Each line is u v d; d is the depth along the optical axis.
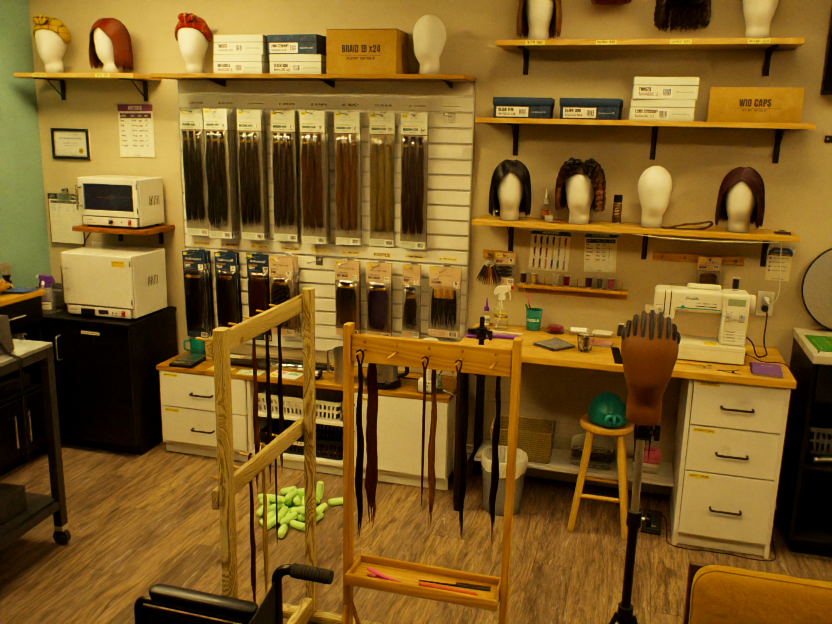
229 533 2.222
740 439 3.324
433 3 3.798
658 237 3.434
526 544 3.494
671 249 3.743
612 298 3.857
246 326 2.286
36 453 4.283
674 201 3.694
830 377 3.213
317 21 3.969
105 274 4.148
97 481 4.012
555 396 4.048
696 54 3.538
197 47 3.962
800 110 3.261
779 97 3.275
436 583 2.437
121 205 4.439
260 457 2.446
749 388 3.270
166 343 4.464
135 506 3.761
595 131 3.723
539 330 3.923
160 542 3.446
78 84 4.408
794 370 3.582
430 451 2.397
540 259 3.919
